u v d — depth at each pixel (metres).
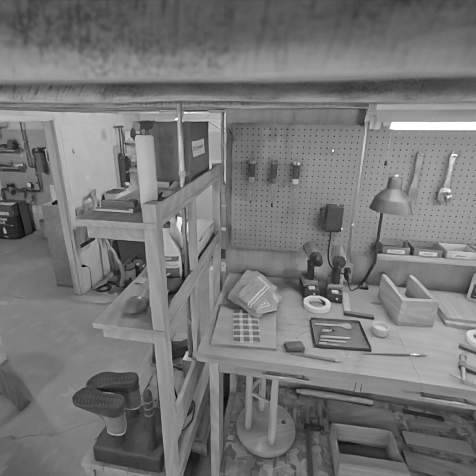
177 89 0.741
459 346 1.145
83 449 1.710
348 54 0.268
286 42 0.273
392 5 0.252
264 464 1.475
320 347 1.149
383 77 0.284
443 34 0.252
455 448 1.544
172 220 1.136
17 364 2.291
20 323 2.742
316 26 0.265
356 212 1.466
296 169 1.417
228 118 1.458
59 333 2.617
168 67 0.296
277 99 0.709
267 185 1.500
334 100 0.688
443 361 1.091
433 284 1.538
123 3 0.284
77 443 1.741
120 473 1.177
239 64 0.285
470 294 1.446
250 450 1.519
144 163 0.825
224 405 1.970
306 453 1.524
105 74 0.308
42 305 3.004
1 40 0.318
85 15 0.294
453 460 1.508
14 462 1.655
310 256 1.392
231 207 1.597
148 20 0.285
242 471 1.446
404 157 1.352
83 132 3.021
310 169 1.440
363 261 1.565
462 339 1.200
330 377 1.060
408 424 1.673
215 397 1.290
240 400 1.808
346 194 1.447
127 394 1.238
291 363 1.078
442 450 1.536
